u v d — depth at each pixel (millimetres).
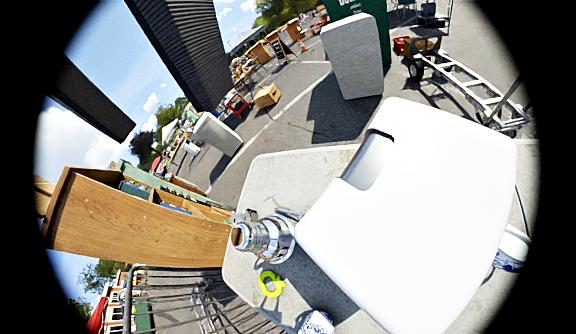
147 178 1003
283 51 3079
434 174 79
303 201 380
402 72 1082
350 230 108
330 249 109
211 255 538
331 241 112
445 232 57
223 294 1150
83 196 138
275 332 686
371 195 110
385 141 126
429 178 81
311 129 1530
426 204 76
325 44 861
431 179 80
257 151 1945
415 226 75
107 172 343
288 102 2119
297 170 441
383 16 710
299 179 421
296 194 403
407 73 1033
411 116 111
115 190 231
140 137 20429
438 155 81
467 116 513
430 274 51
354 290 79
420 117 104
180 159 7189
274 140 1830
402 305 51
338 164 368
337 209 124
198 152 4252
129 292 270
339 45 832
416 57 746
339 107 1436
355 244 99
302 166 437
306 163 433
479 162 51
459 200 57
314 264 280
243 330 801
